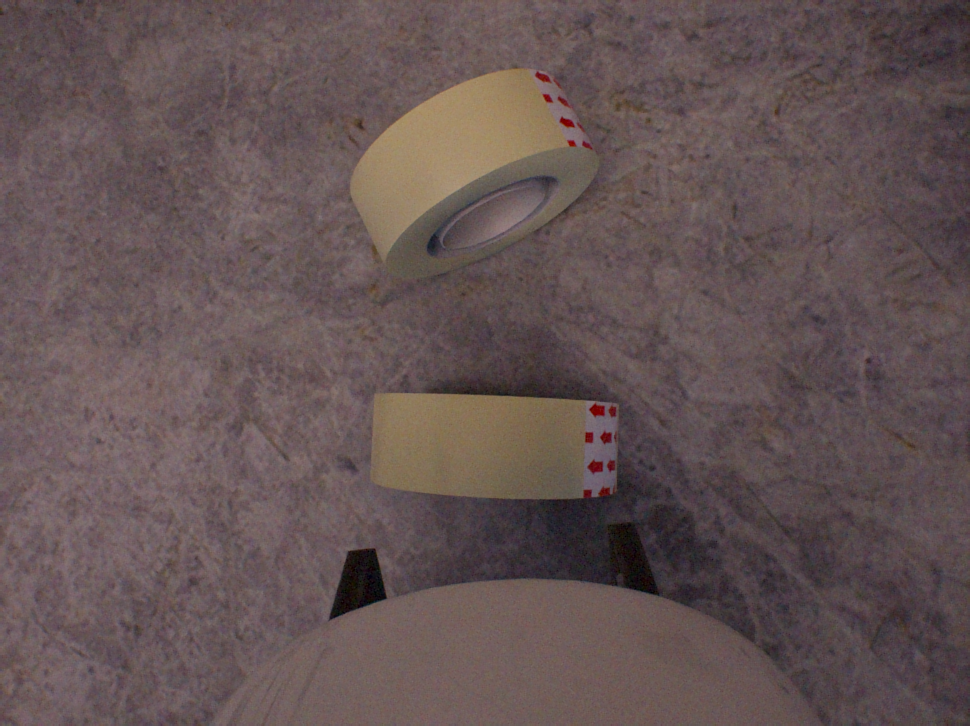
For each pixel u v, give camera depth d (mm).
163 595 188
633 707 59
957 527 166
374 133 191
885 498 168
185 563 188
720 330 176
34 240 201
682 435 175
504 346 182
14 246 202
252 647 184
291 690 67
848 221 174
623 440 177
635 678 62
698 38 182
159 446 192
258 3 199
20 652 192
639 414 177
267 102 196
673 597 172
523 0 189
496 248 180
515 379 181
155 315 195
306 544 185
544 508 178
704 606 171
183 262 195
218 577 187
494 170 130
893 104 175
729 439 174
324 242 191
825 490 170
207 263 194
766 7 181
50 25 206
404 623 70
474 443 126
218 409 190
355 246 189
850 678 166
